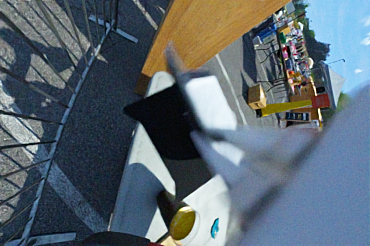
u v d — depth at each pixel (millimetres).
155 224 347
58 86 749
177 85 93
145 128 166
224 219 535
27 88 645
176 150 179
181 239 247
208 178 194
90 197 785
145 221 331
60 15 771
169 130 176
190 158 185
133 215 315
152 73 712
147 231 330
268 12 280
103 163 865
